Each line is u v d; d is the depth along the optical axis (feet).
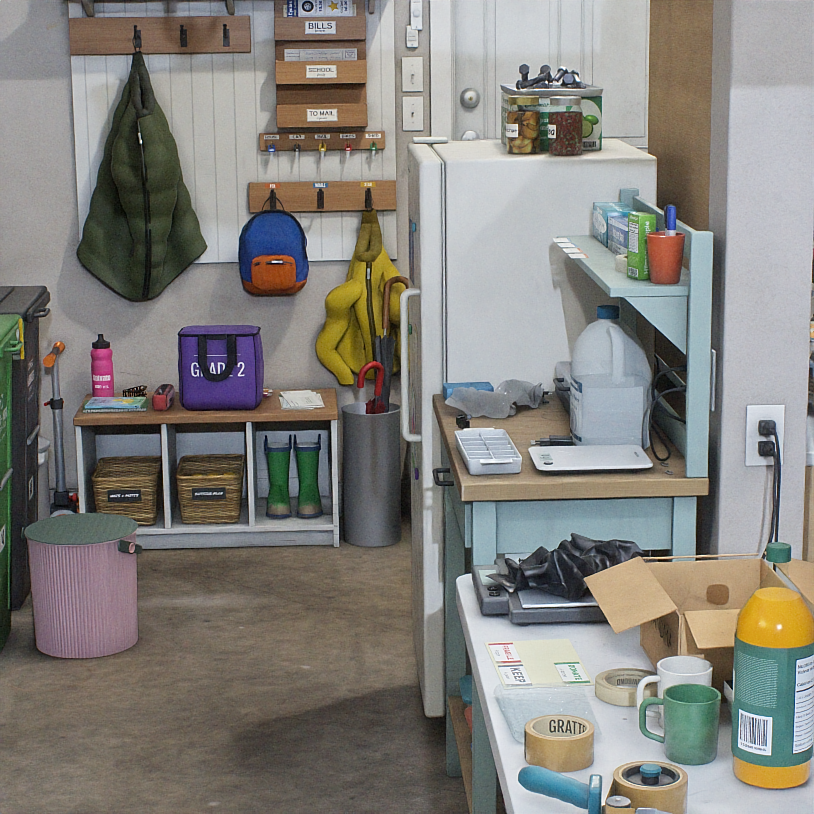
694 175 13.716
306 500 20.684
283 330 21.268
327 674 16.642
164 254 20.596
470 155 14.121
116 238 20.741
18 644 17.498
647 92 21.220
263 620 18.104
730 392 11.334
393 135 20.821
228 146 20.751
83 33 20.350
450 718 14.318
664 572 9.997
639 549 10.811
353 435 20.264
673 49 14.398
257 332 20.072
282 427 21.403
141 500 20.309
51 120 20.633
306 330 21.282
